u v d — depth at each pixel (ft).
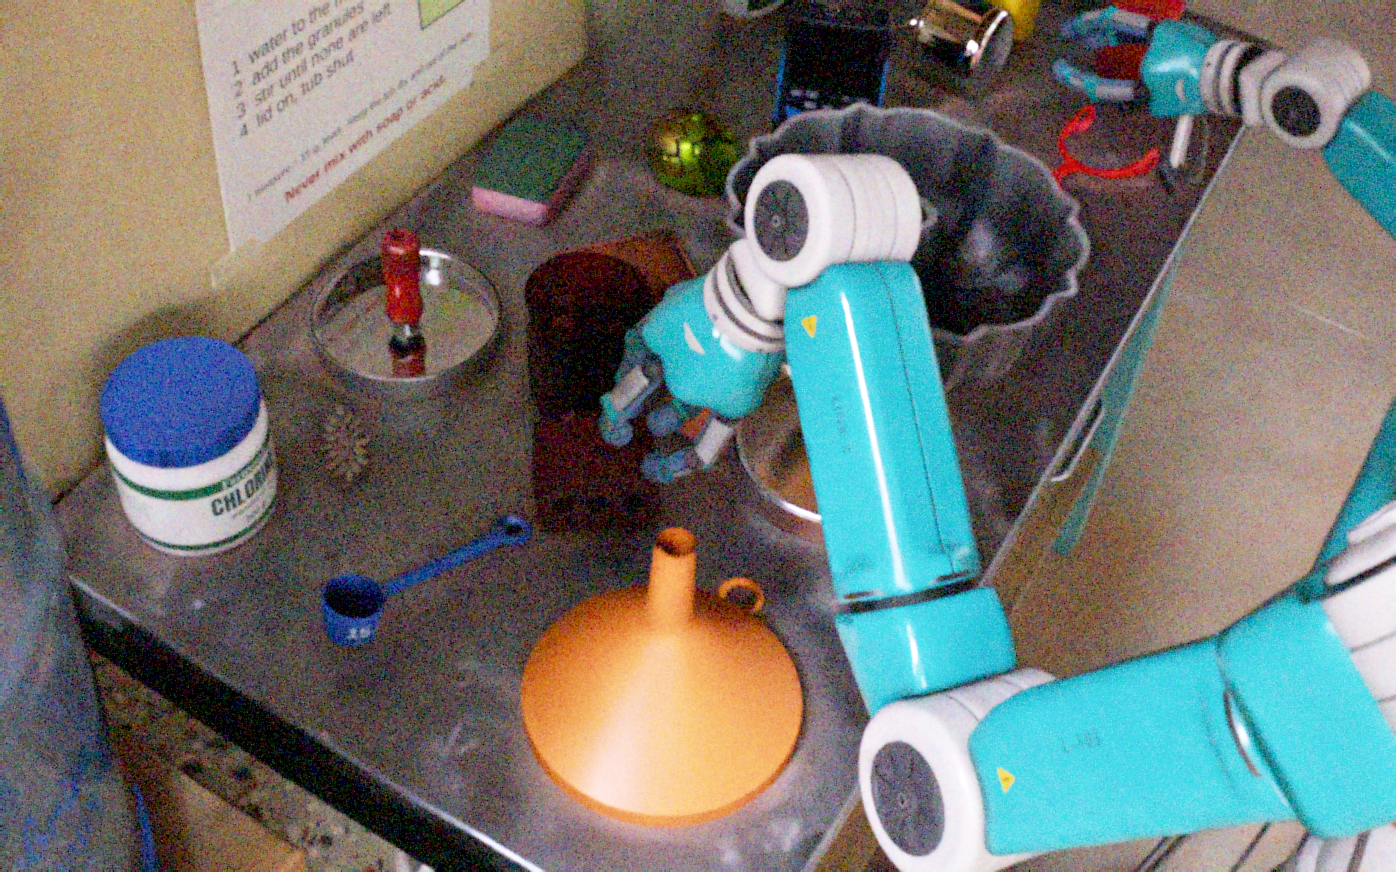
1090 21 4.096
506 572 3.242
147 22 2.929
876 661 2.529
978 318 3.891
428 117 4.003
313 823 2.722
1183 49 3.897
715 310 2.784
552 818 2.852
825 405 2.581
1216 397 7.587
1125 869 5.728
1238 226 8.589
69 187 2.930
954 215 4.074
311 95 3.497
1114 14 4.033
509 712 3.005
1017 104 4.613
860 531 2.546
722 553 3.327
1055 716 2.134
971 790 2.311
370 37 3.602
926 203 3.699
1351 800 1.681
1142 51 4.576
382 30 3.633
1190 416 7.476
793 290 2.615
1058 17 5.002
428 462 3.434
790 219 2.569
